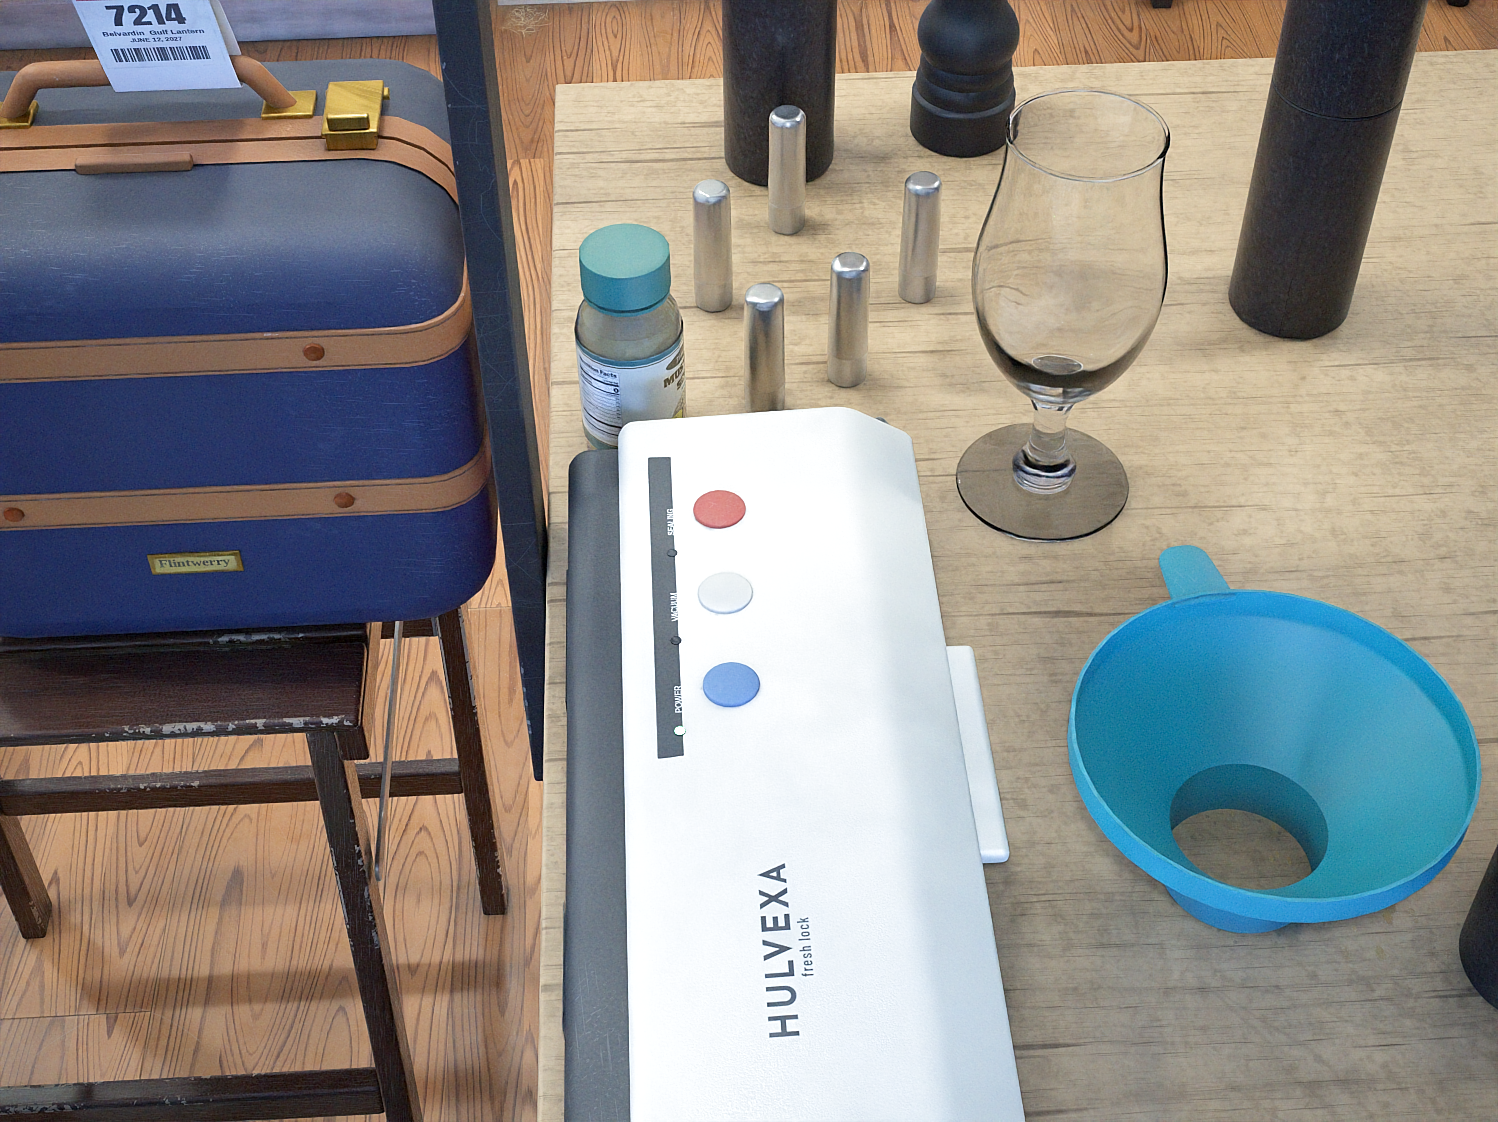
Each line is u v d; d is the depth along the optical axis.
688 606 0.778
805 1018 0.651
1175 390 0.959
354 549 1.167
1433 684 0.734
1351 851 0.730
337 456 1.116
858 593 0.779
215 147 1.082
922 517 0.831
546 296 2.455
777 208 1.034
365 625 1.248
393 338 1.058
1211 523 0.897
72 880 1.866
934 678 0.765
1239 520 0.898
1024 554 0.885
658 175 1.083
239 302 1.038
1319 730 0.761
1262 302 0.976
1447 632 0.851
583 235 1.046
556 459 0.929
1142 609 0.862
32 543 1.150
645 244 0.862
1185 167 1.084
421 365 1.076
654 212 1.060
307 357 1.062
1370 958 0.741
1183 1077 0.708
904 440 0.861
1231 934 0.748
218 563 1.167
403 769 1.716
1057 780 0.799
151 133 1.092
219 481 1.124
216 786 1.709
